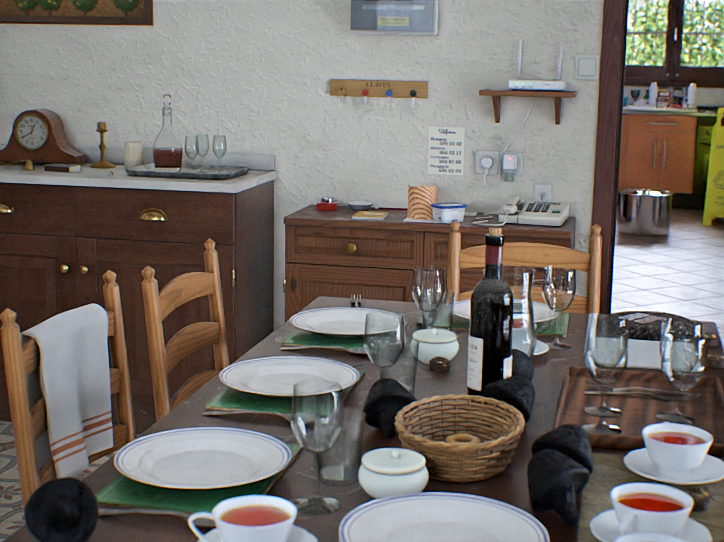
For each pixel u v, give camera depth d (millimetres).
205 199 3920
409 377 2185
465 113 4138
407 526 1451
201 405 1990
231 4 4255
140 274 4022
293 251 4013
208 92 4333
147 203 3969
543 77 4056
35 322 4144
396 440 1829
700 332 2585
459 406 1837
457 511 1479
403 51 4147
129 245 4011
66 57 4432
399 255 3940
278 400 2006
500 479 1669
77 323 2167
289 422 1908
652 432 1712
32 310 4138
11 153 4350
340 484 1639
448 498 1505
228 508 1408
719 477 1629
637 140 10571
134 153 4242
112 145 4453
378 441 1822
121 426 2357
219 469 1659
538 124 4088
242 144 4339
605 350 2390
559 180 4106
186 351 2602
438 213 3894
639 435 1861
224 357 2784
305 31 4212
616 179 4104
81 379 2199
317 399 2015
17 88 4498
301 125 4277
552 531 1490
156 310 2393
